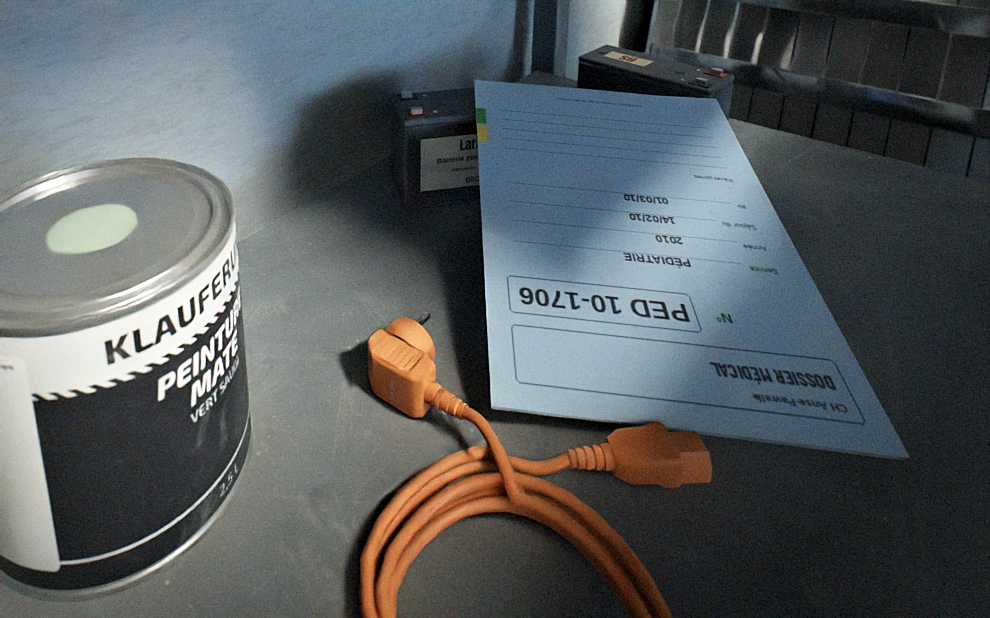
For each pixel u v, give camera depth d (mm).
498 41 983
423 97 671
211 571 334
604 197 543
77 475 305
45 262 328
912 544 342
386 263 565
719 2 1247
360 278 547
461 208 644
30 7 470
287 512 361
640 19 1440
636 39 1441
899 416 414
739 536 346
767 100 1196
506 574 330
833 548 340
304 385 443
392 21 784
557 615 313
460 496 355
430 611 316
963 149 1026
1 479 309
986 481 373
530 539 346
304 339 483
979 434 402
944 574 328
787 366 427
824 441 389
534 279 475
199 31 581
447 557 338
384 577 315
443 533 349
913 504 362
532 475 379
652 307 459
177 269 320
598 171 568
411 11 809
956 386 435
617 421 397
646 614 298
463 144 636
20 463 303
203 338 330
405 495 353
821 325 452
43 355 287
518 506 348
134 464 314
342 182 696
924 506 360
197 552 343
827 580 326
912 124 1065
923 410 418
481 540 346
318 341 481
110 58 522
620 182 558
